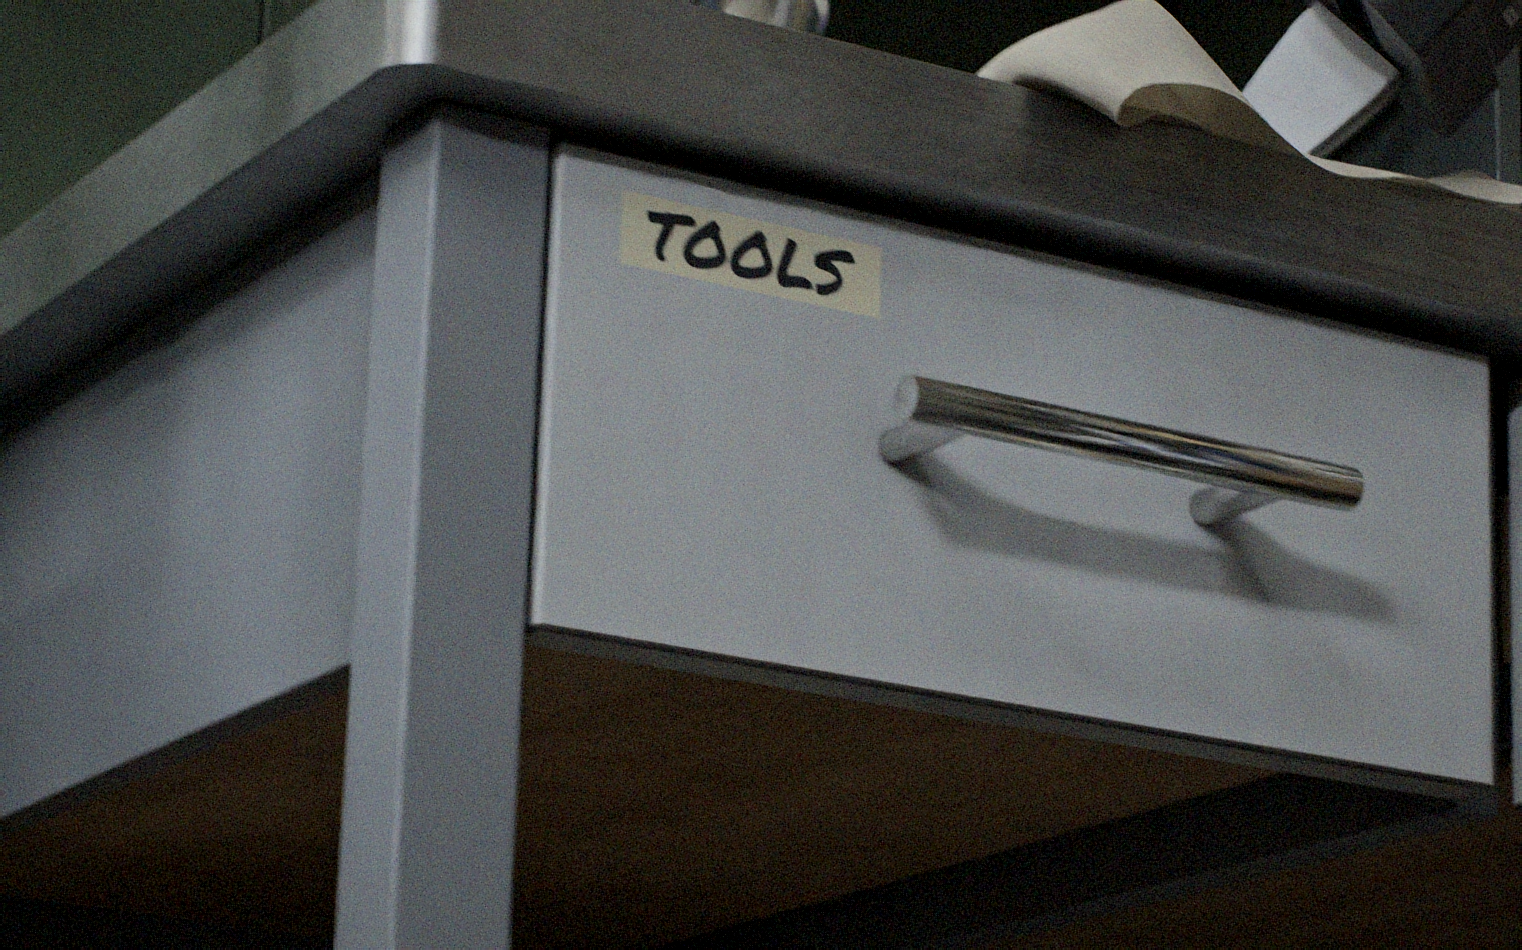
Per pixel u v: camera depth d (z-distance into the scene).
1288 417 1.187
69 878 1.474
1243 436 1.178
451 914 1.026
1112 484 1.152
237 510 1.167
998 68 1.156
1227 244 1.165
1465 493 1.213
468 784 1.036
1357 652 1.181
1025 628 1.128
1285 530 1.178
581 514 1.068
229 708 1.150
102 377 1.275
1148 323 1.170
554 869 1.429
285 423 1.149
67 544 1.277
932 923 1.438
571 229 1.085
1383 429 1.203
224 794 1.332
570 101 1.074
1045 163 1.140
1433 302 1.200
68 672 1.259
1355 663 1.180
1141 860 1.340
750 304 1.107
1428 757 1.186
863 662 1.100
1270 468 1.124
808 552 1.099
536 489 1.068
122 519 1.241
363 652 1.056
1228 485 1.122
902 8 1.888
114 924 1.562
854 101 1.114
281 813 1.357
